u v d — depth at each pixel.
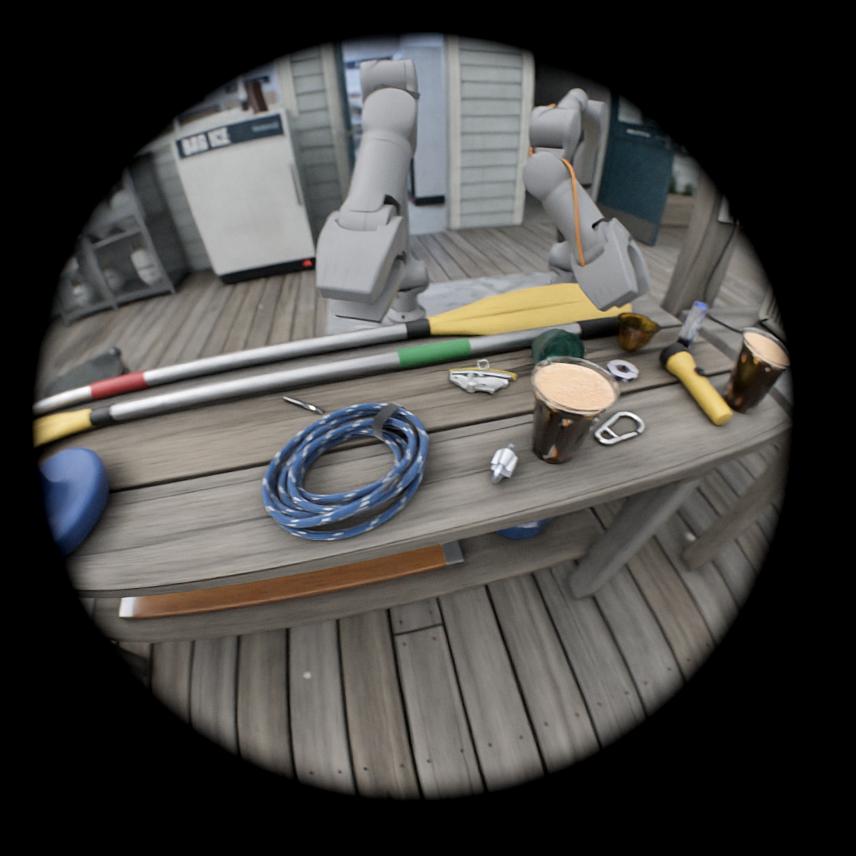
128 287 2.878
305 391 0.566
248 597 0.738
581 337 0.620
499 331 0.642
